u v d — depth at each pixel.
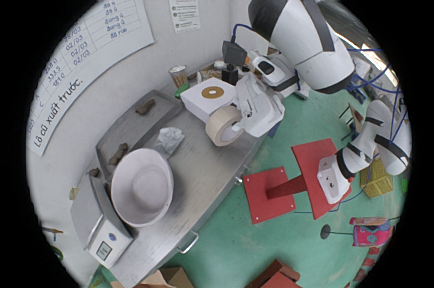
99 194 0.247
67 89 0.132
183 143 0.391
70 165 0.259
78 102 0.213
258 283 0.563
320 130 1.441
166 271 0.645
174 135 0.389
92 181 0.254
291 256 0.731
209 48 0.642
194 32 0.458
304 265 0.631
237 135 0.371
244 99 0.260
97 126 0.358
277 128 1.453
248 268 0.732
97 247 0.149
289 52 0.095
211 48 0.655
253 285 0.573
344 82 0.069
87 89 0.226
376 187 0.592
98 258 0.132
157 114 0.464
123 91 0.397
